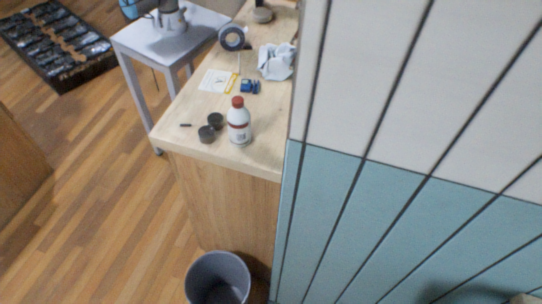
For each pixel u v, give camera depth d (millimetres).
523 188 455
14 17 2568
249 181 908
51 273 1557
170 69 1250
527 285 631
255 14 1165
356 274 865
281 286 1155
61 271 1562
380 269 793
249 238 1215
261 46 1038
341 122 478
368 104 438
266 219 1049
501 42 326
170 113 929
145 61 1308
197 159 915
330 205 656
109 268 1568
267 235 1139
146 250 1616
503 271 623
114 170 1898
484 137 415
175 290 1504
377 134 473
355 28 366
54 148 2000
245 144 846
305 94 462
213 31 1359
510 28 314
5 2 3009
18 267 1575
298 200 684
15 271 1564
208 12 1443
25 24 2514
